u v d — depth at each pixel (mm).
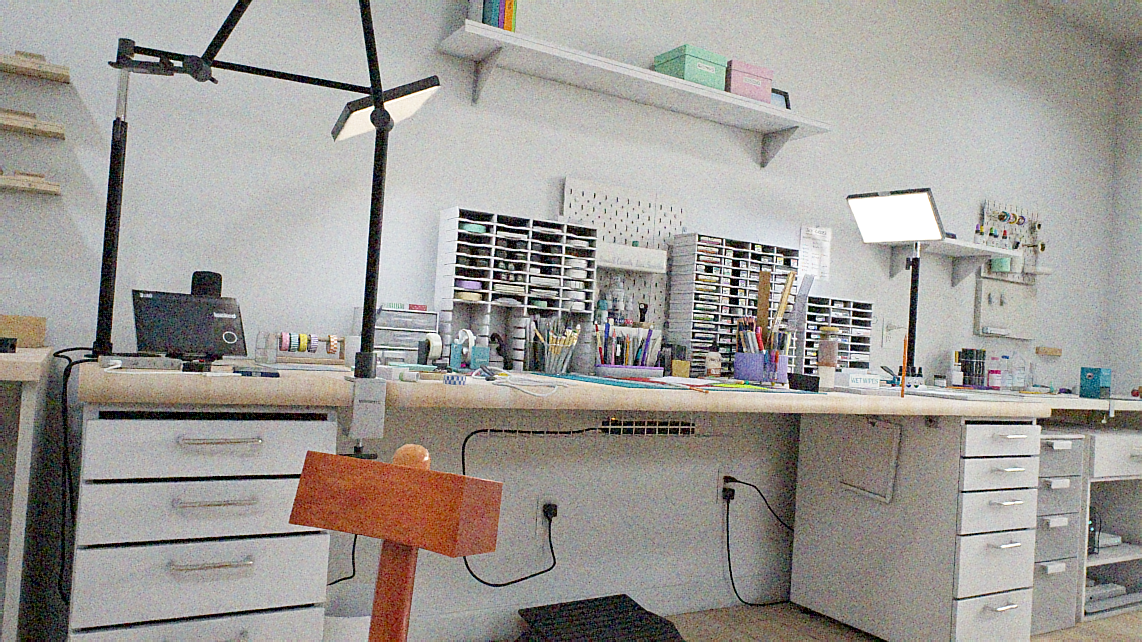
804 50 2865
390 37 2102
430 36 2158
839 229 2967
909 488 2358
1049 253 3667
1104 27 3760
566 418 2386
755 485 2771
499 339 2145
